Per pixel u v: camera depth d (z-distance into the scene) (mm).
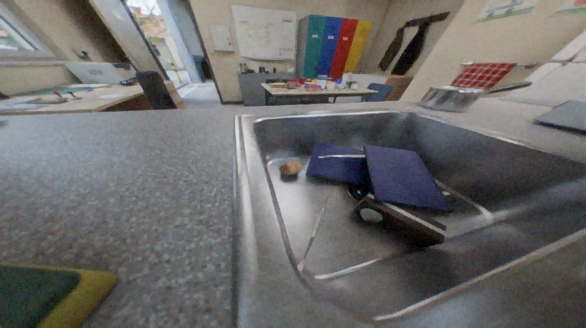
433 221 233
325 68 2883
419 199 257
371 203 260
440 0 2065
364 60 3395
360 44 2700
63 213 122
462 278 97
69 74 1466
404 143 448
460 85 1209
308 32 2378
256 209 128
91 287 73
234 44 2622
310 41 2479
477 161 310
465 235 247
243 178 159
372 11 2728
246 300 78
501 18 1008
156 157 194
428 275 118
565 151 234
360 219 282
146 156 195
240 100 3427
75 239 105
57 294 62
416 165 323
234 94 3290
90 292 73
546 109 493
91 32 1800
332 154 386
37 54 1299
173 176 164
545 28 876
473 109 465
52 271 68
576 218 161
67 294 65
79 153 197
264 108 410
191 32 6695
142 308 77
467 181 329
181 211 126
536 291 86
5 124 271
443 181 370
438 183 375
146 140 233
